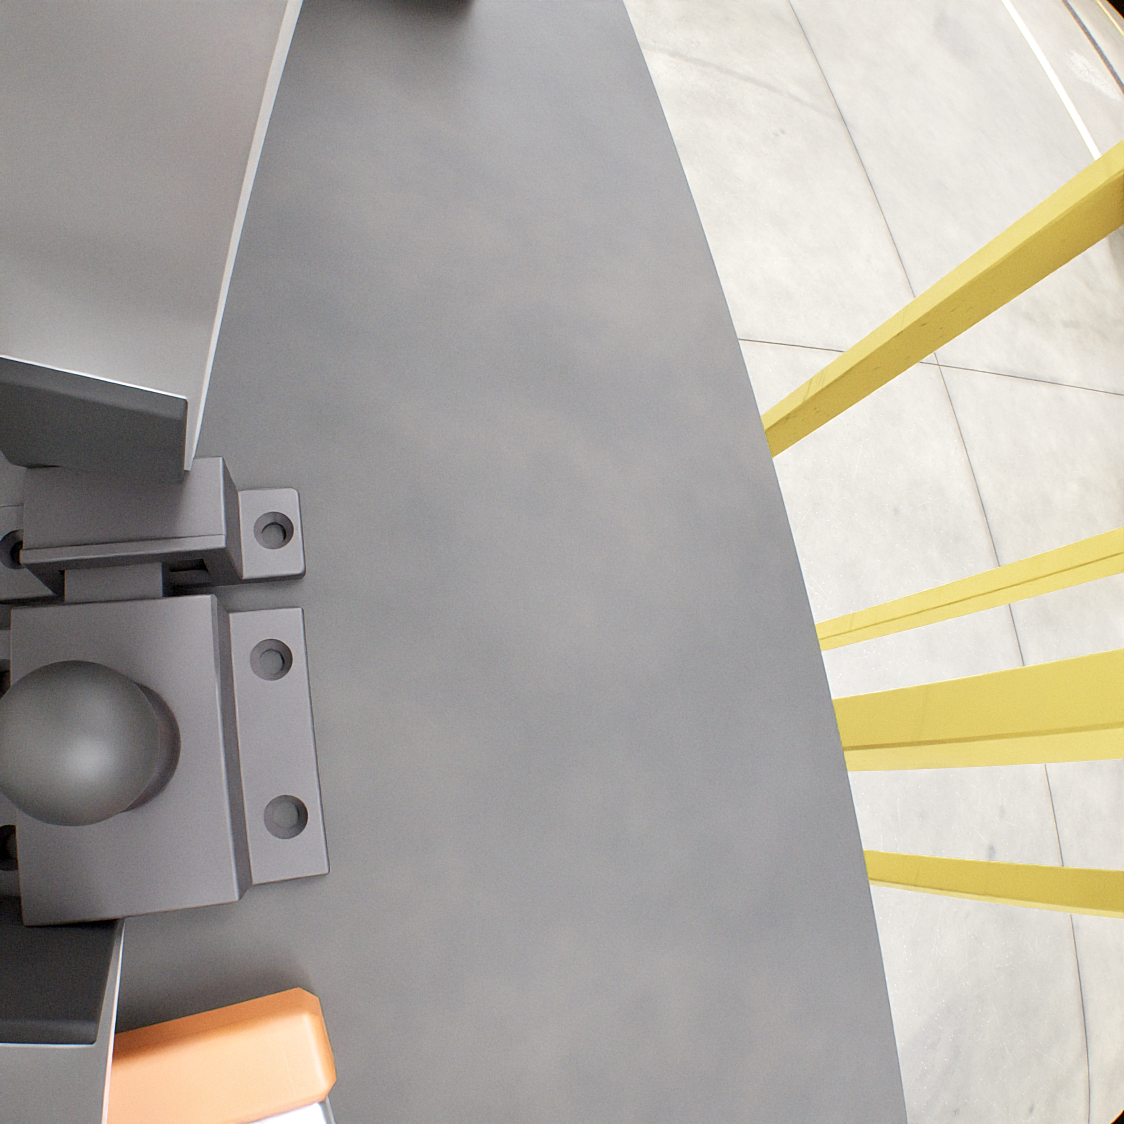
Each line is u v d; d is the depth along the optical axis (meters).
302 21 0.124
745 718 0.113
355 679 0.095
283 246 0.109
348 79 0.123
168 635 0.075
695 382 0.129
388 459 0.105
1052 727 0.211
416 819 0.093
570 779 0.101
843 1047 0.103
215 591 0.092
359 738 0.093
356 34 0.127
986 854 1.361
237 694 0.087
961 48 2.470
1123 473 1.951
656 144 0.145
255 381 0.102
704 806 0.107
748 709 0.114
